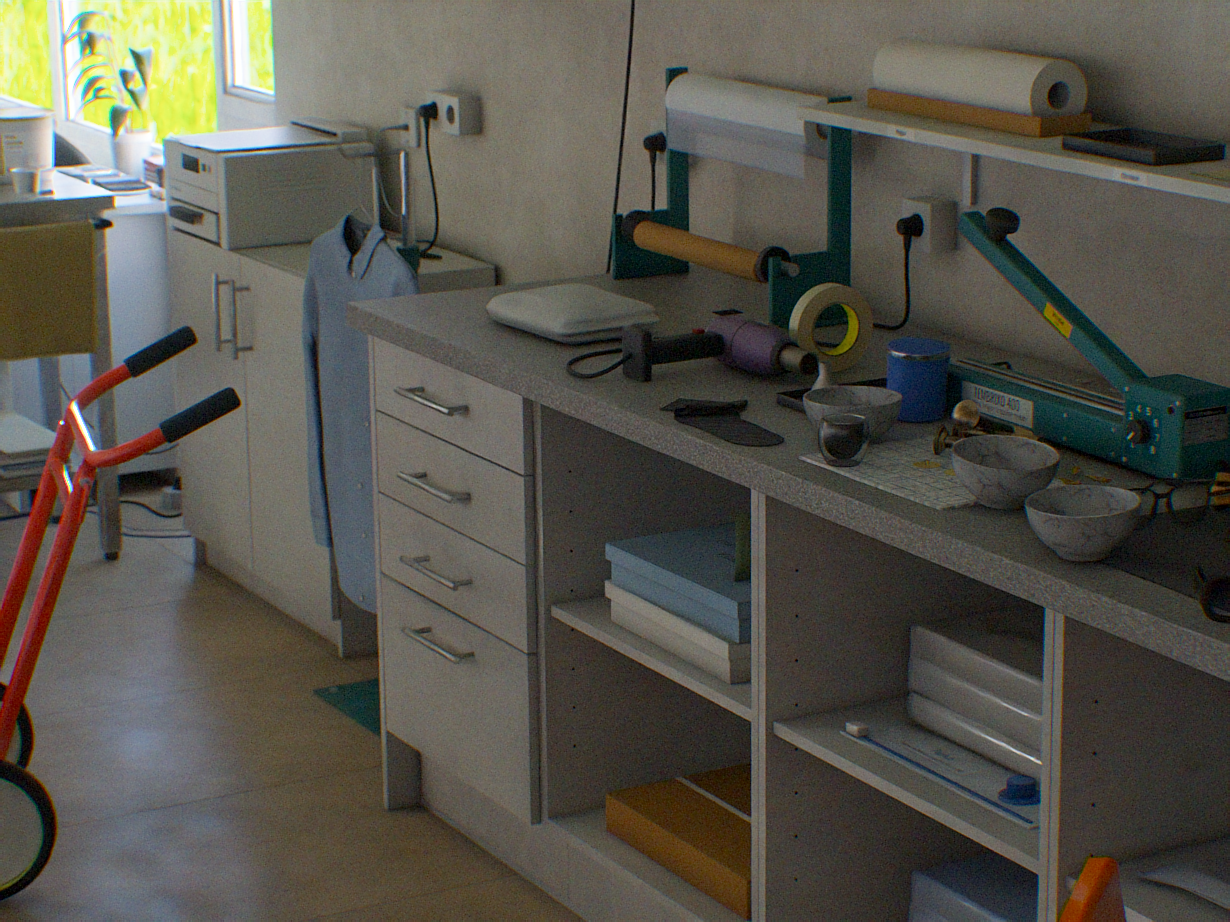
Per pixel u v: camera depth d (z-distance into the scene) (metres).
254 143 6.303
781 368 4.279
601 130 5.565
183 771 5.374
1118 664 3.443
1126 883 3.442
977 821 3.643
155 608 6.383
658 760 4.733
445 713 4.897
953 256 4.614
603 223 5.606
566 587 4.580
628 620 4.432
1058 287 4.388
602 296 4.658
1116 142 4.020
